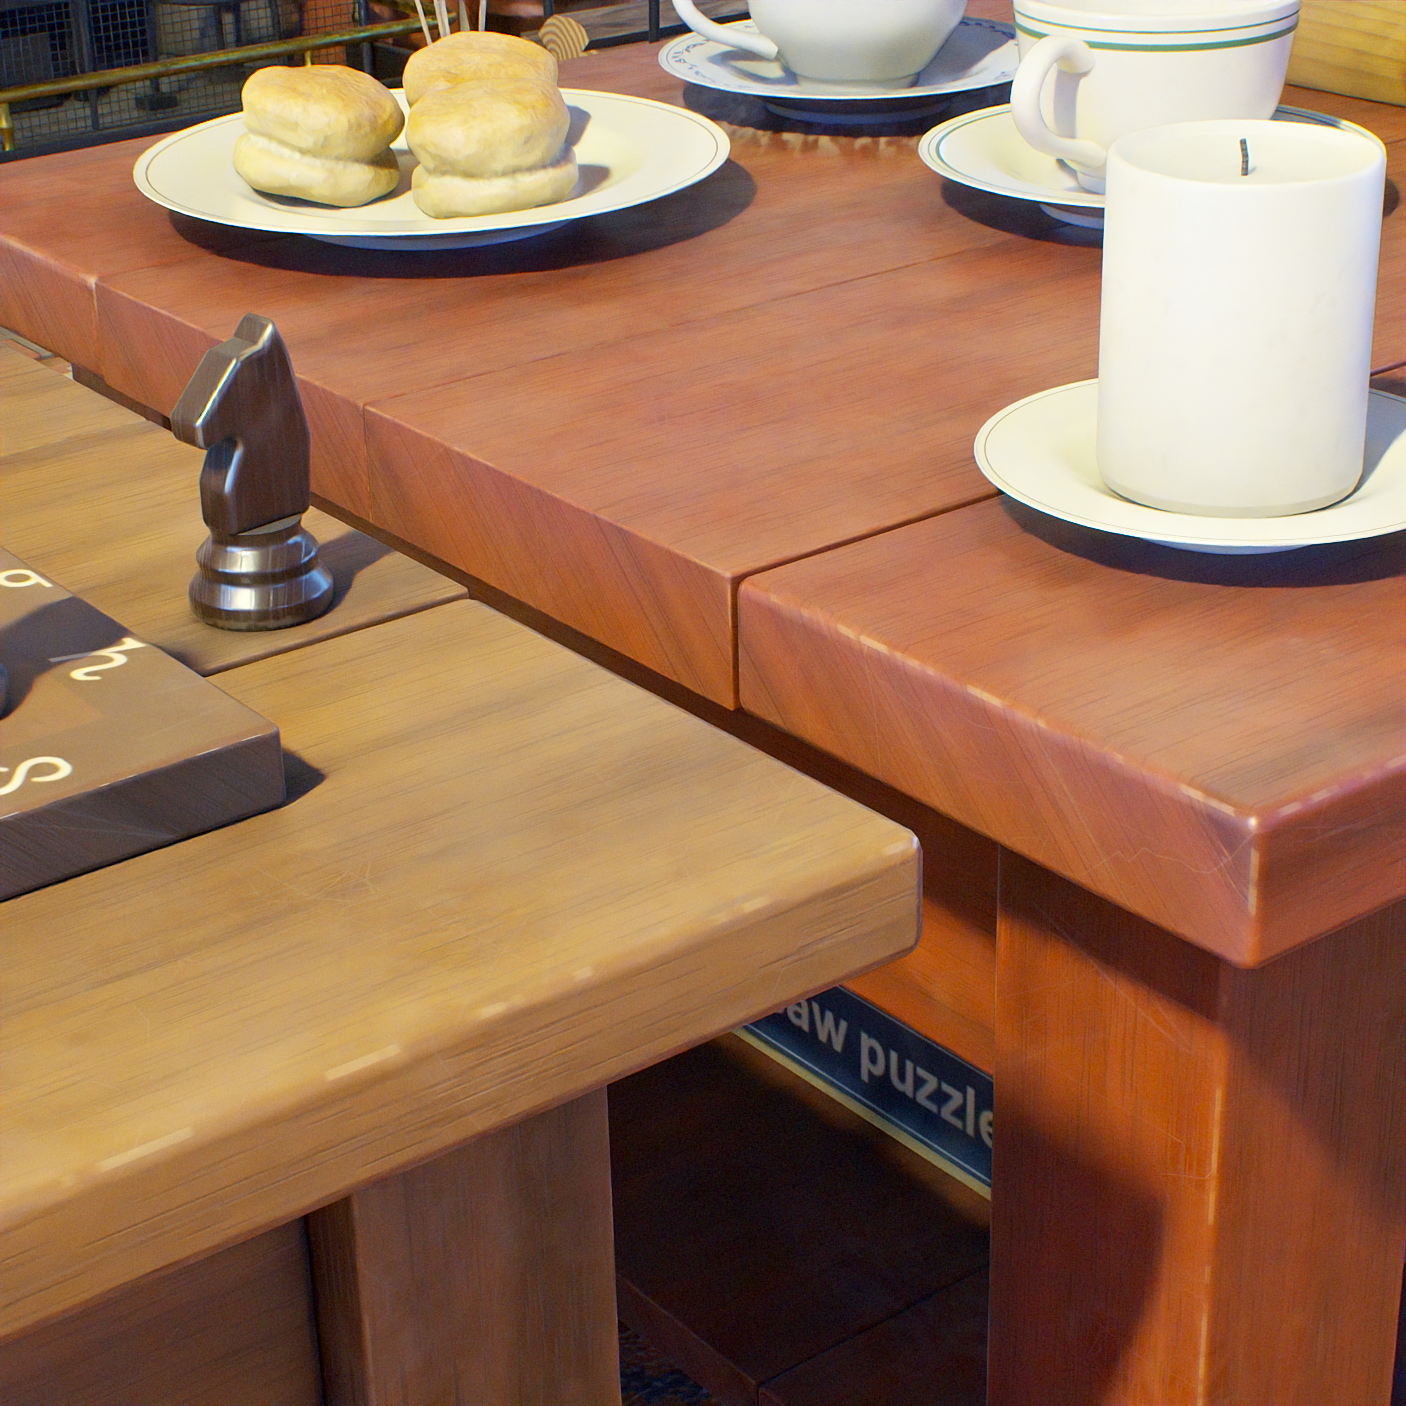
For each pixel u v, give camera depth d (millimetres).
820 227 878
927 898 707
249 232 890
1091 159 855
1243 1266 628
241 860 469
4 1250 383
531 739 508
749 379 745
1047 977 637
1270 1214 628
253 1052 414
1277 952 528
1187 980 599
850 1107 960
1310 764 530
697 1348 852
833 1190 918
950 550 632
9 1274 385
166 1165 396
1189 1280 626
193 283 840
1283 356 603
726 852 467
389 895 457
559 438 707
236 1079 408
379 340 784
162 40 3032
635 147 917
